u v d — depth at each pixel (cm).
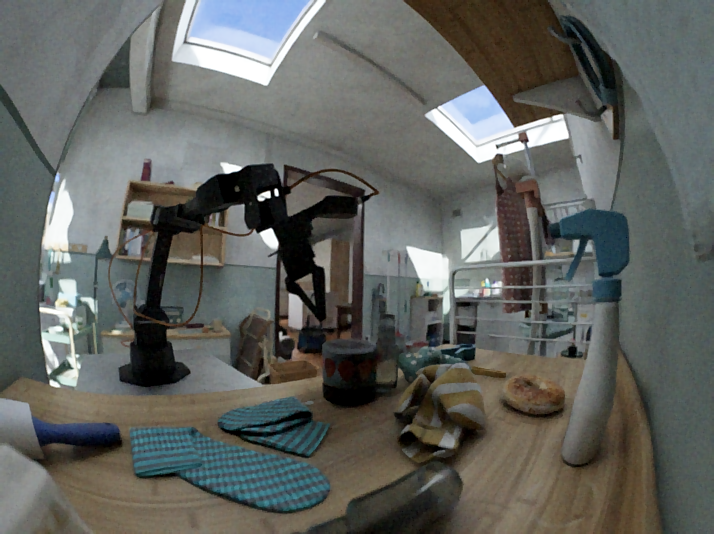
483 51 28.7
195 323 177.4
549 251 284.8
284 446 20.6
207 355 73.5
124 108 136.7
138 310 46.9
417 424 23.9
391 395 35.6
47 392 11.3
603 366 13.0
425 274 399.2
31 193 13.2
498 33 23.7
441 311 378.2
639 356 16.6
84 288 125.0
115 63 92.8
